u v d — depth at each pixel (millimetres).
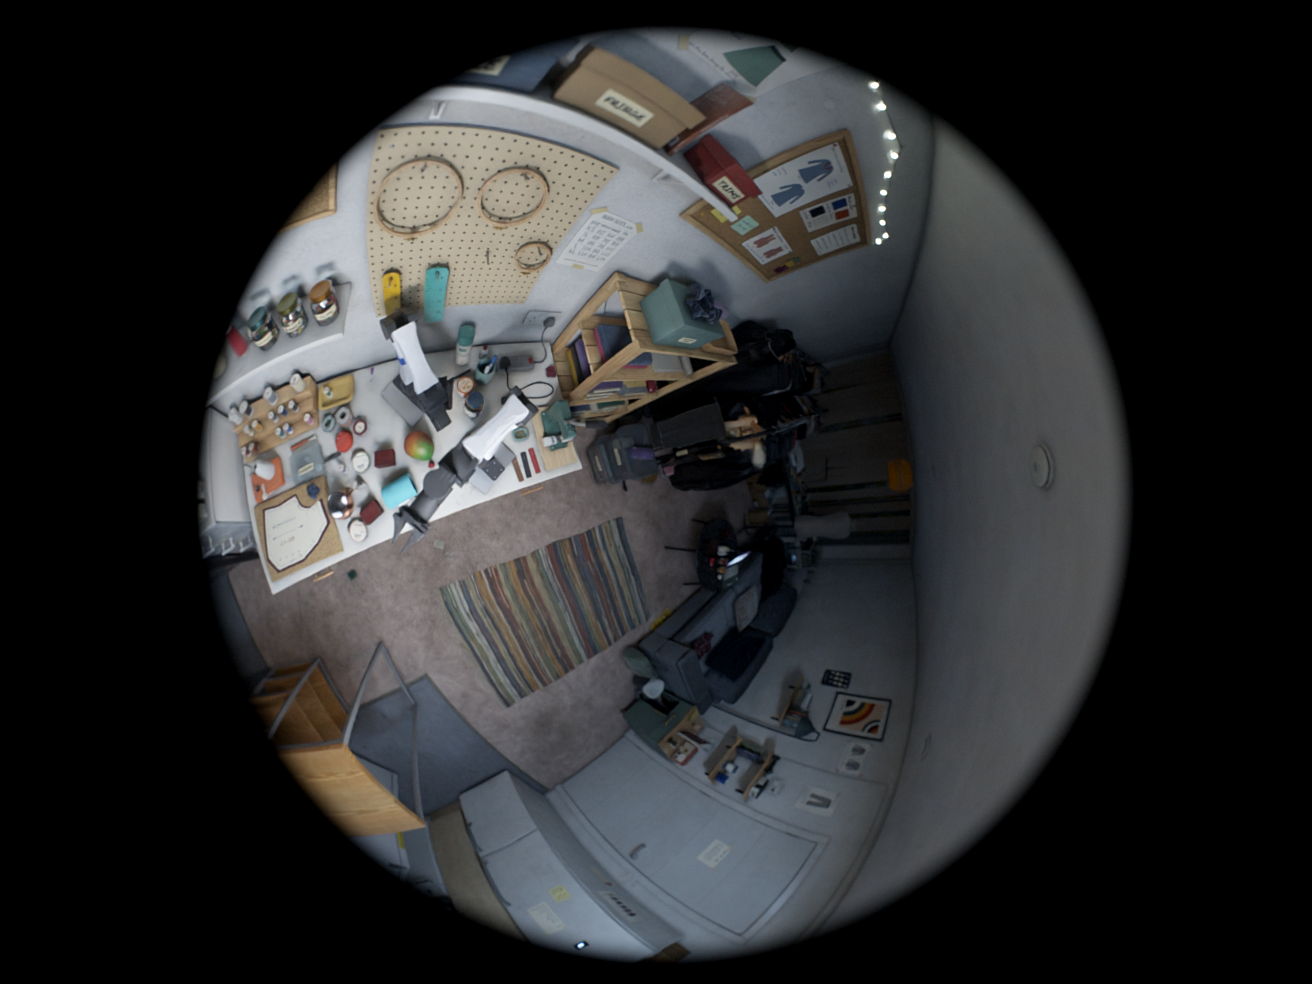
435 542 1174
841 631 2400
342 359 363
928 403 1354
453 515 1281
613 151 232
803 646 2448
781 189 367
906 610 2143
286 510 247
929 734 592
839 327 1695
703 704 1881
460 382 728
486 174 172
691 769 1434
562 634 1707
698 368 1515
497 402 893
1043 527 207
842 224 481
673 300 692
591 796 1231
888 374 2420
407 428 634
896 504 2845
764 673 2295
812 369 2243
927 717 746
